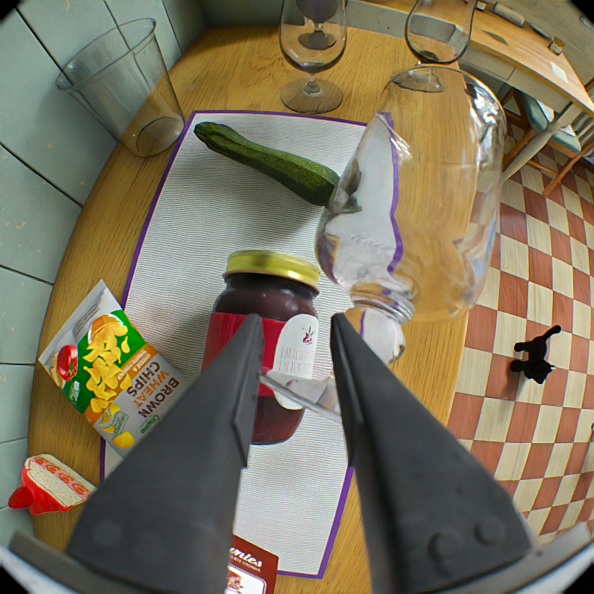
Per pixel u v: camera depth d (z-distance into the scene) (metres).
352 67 0.326
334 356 0.088
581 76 0.728
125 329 0.217
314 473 0.222
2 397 0.194
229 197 0.279
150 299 0.259
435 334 0.248
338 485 0.219
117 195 0.291
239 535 0.209
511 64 0.556
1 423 0.188
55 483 0.180
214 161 0.290
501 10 0.590
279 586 0.195
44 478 0.176
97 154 0.282
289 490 0.219
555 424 0.975
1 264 0.186
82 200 0.284
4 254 0.187
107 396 0.198
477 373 1.062
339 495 0.217
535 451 0.955
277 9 0.323
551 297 1.114
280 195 0.277
